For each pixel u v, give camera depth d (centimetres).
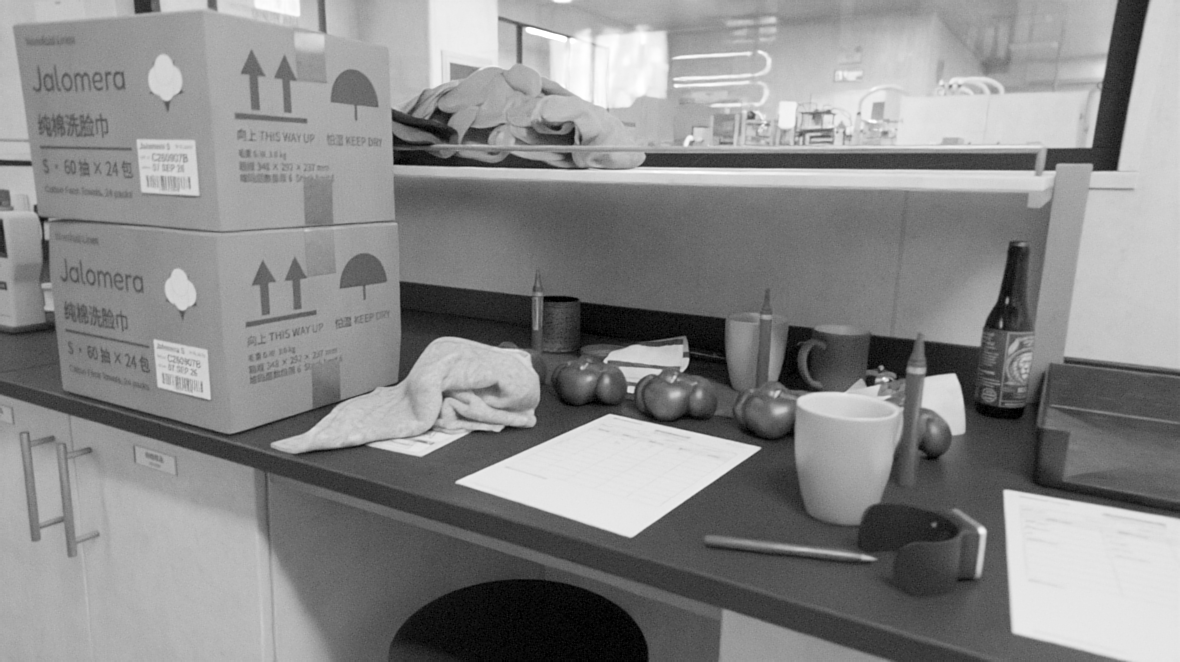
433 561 134.8
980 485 86.8
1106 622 61.2
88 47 98.8
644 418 107.0
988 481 88.0
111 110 98.7
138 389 105.6
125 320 104.5
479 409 98.9
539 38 1213.5
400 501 83.3
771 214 139.8
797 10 974.0
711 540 70.9
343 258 109.2
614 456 92.6
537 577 164.4
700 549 70.8
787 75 1058.8
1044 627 60.2
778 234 139.7
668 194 148.8
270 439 96.9
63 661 134.7
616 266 156.8
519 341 152.3
